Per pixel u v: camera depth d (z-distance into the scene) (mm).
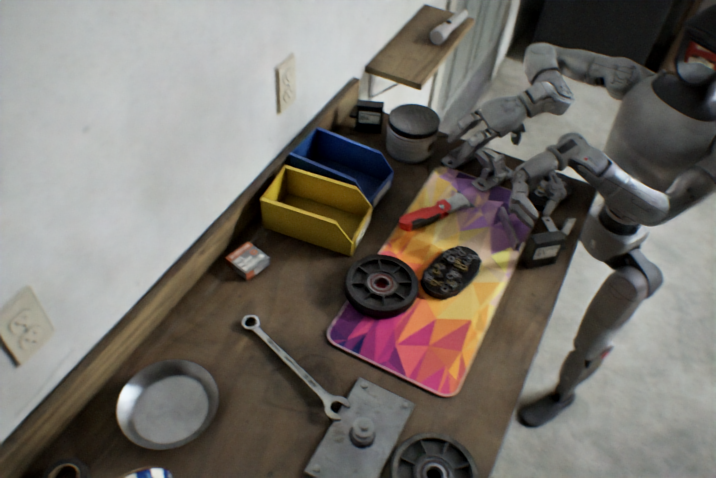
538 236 1149
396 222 1260
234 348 1044
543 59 1339
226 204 1168
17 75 644
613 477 1839
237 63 1011
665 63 3137
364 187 1319
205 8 880
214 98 991
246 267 1135
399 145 1352
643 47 2982
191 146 985
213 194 1109
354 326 1081
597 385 2044
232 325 1075
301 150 1303
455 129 1343
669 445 1915
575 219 1291
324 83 1355
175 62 867
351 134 1443
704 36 1074
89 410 958
